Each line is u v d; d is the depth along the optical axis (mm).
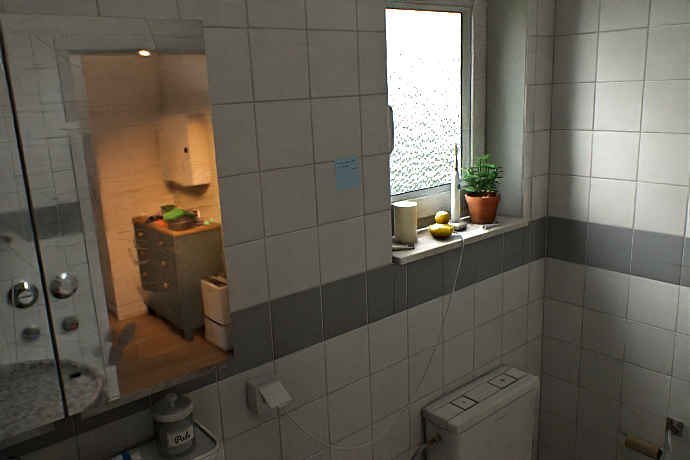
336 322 1517
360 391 1614
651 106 1743
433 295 1748
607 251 1931
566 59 1917
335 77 1392
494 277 1933
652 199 1791
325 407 1539
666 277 1802
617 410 2010
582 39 1865
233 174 1260
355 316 1557
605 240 1930
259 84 1266
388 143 1535
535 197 2013
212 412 1320
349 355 1566
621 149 1834
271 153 1312
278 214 1350
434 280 1740
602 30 1811
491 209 1895
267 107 1287
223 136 1231
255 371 1378
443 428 1730
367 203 1521
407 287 1670
